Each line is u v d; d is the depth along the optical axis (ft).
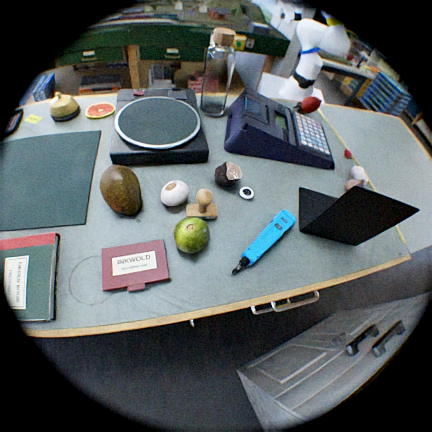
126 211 1.173
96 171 1.378
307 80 2.990
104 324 0.935
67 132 1.522
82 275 1.030
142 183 1.390
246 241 1.297
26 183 1.221
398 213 0.998
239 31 4.236
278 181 1.611
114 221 1.218
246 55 7.164
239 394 3.120
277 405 1.817
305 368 2.294
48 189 1.230
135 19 3.880
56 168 1.321
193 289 1.098
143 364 3.137
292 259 1.286
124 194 1.115
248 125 1.503
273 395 1.940
